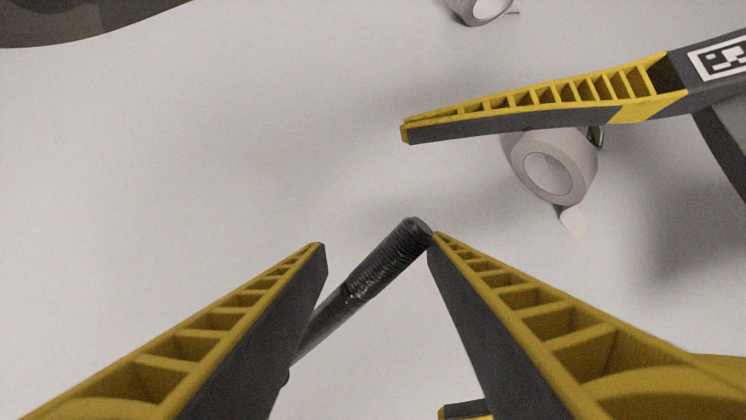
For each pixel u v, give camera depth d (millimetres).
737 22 347
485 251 272
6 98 298
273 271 69
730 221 284
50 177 278
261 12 323
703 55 73
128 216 271
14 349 239
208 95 298
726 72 71
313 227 273
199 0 332
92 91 302
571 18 343
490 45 319
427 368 251
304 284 69
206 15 325
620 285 266
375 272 84
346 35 315
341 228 273
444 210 278
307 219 274
